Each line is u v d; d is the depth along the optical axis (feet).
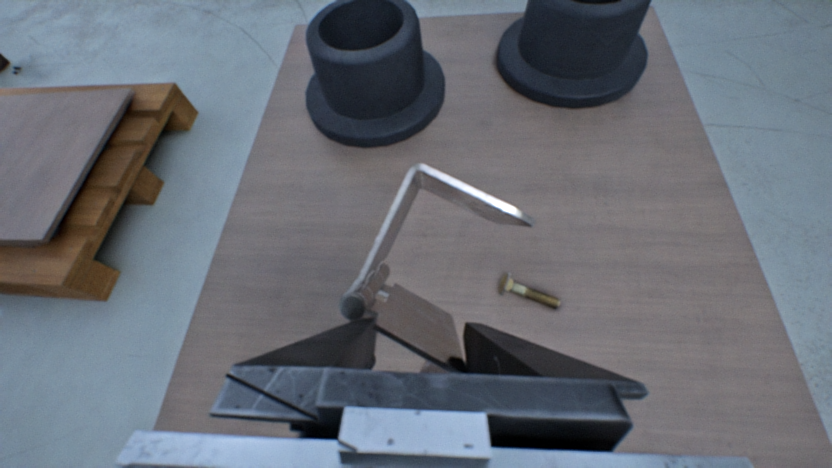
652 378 0.972
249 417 0.196
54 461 2.870
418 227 1.263
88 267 3.310
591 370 0.247
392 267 1.202
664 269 1.107
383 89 1.319
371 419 0.180
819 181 3.343
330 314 1.147
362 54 1.219
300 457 0.180
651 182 1.254
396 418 0.181
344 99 1.362
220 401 0.201
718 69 4.122
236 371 0.217
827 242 3.070
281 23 5.427
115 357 3.229
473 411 0.185
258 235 1.314
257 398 0.203
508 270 1.156
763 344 0.982
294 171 1.439
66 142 3.676
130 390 3.078
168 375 3.106
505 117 1.461
